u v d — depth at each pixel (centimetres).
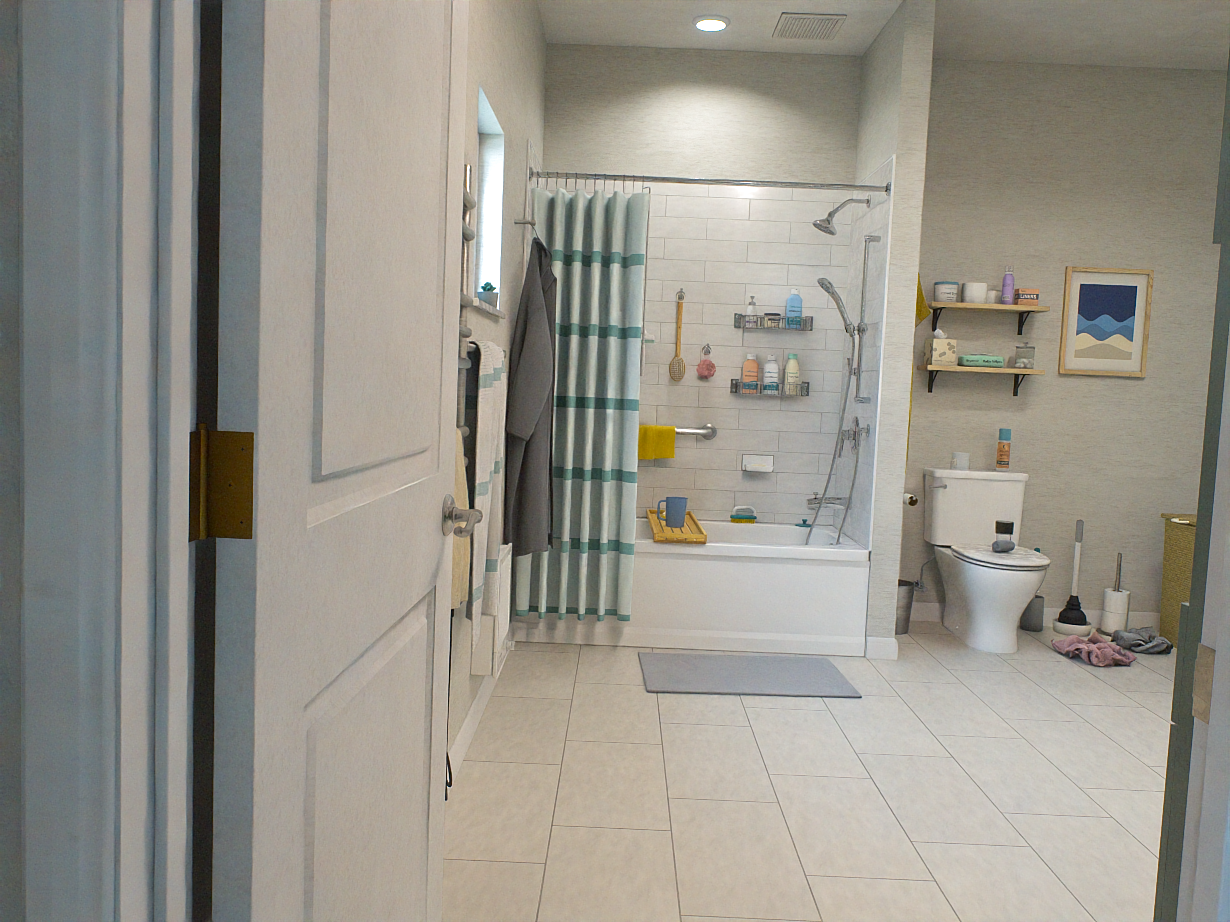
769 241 492.1
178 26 72.3
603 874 233.2
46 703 68.8
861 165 477.8
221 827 85.0
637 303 417.0
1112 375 494.4
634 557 430.6
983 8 420.0
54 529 67.9
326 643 102.1
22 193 66.2
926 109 413.5
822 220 452.0
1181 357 495.7
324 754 103.7
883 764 309.2
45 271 66.5
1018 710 368.0
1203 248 491.5
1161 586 504.7
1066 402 497.9
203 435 81.6
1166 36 443.3
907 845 254.7
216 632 83.7
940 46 468.2
